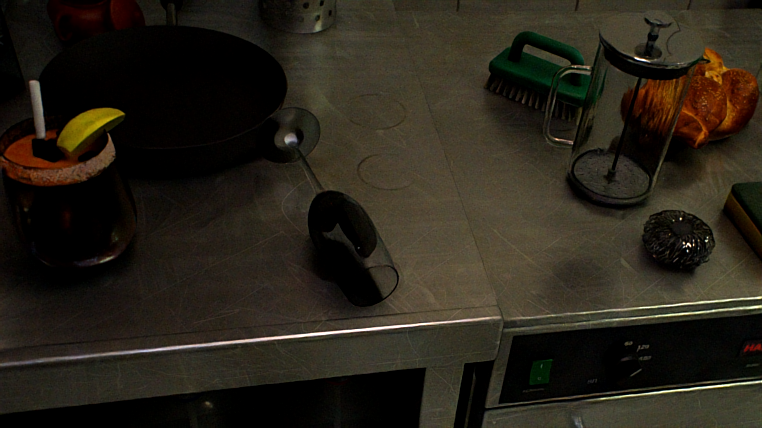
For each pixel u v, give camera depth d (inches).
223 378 26.66
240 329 26.20
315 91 37.67
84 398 25.84
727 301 31.54
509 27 46.36
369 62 40.17
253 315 27.12
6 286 26.89
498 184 35.37
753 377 35.49
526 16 47.60
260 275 28.52
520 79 39.62
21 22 38.81
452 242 30.99
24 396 25.20
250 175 32.57
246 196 31.59
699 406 36.03
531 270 31.51
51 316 26.17
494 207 34.15
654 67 30.29
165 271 28.16
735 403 36.50
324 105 36.91
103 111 25.61
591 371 32.49
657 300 31.06
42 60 36.74
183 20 40.91
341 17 43.21
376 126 36.17
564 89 38.88
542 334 30.18
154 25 36.60
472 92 40.76
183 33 37.01
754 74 45.30
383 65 40.12
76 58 34.75
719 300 31.48
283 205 31.45
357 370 27.92
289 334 26.27
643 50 30.75
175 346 25.43
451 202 32.79
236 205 31.13
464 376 35.54
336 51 40.57
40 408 25.71
